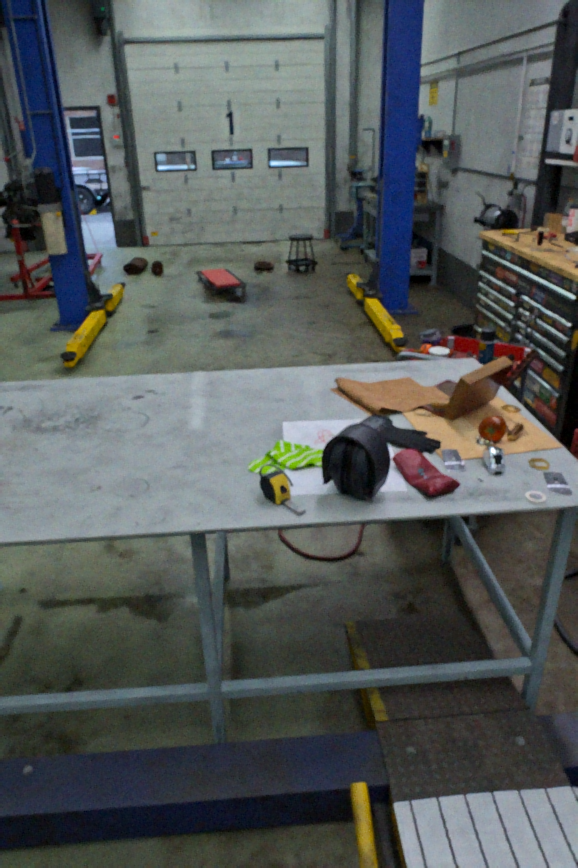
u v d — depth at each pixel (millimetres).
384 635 2295
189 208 10057
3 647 2343
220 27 8994
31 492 1573
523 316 3667
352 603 2513
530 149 4782
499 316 4018
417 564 2723
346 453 1452
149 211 10034
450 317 6112
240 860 1635
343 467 1467
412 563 2730
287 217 10233
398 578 2643
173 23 8983
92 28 8934
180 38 8976
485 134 5643
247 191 10011
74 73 9165
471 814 1553
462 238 6409
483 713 1824
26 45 5113
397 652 2176
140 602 2551
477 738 1748
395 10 5198
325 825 1713
